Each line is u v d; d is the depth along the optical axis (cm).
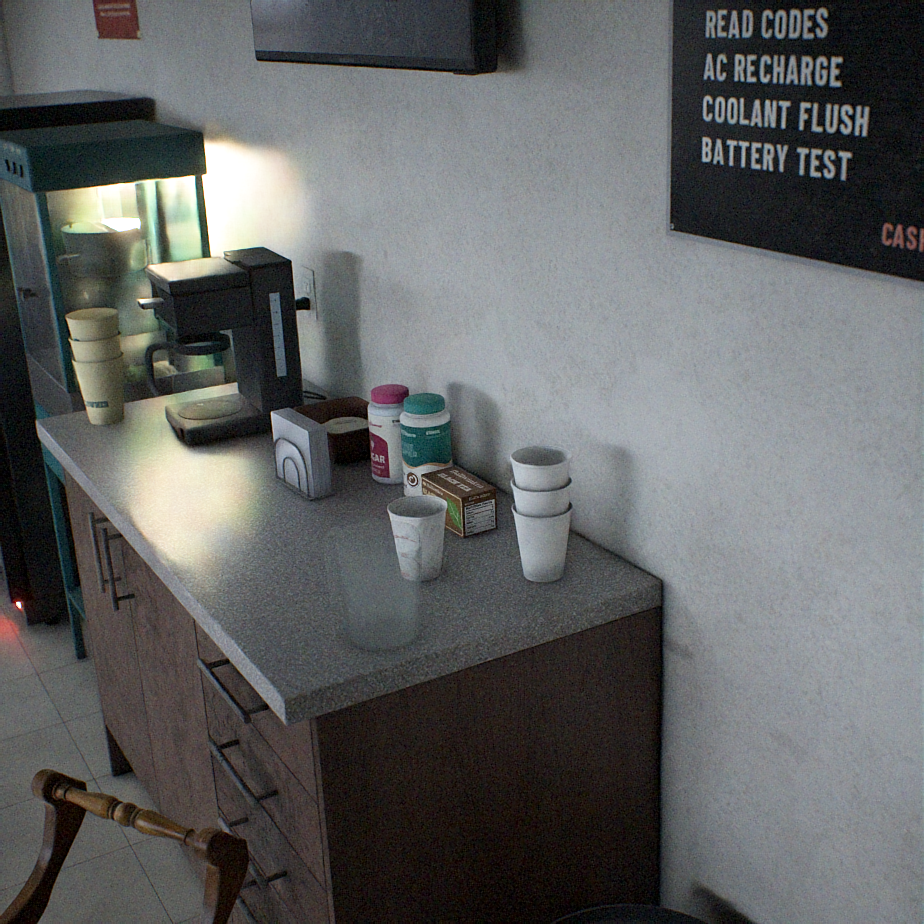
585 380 196.0
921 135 131.0
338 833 171.4
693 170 162.8
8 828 290.1
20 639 377.2
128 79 371.5
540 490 183.3
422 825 178.4
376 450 228.6
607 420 193.0
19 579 372.9
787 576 164.6
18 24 479.5
